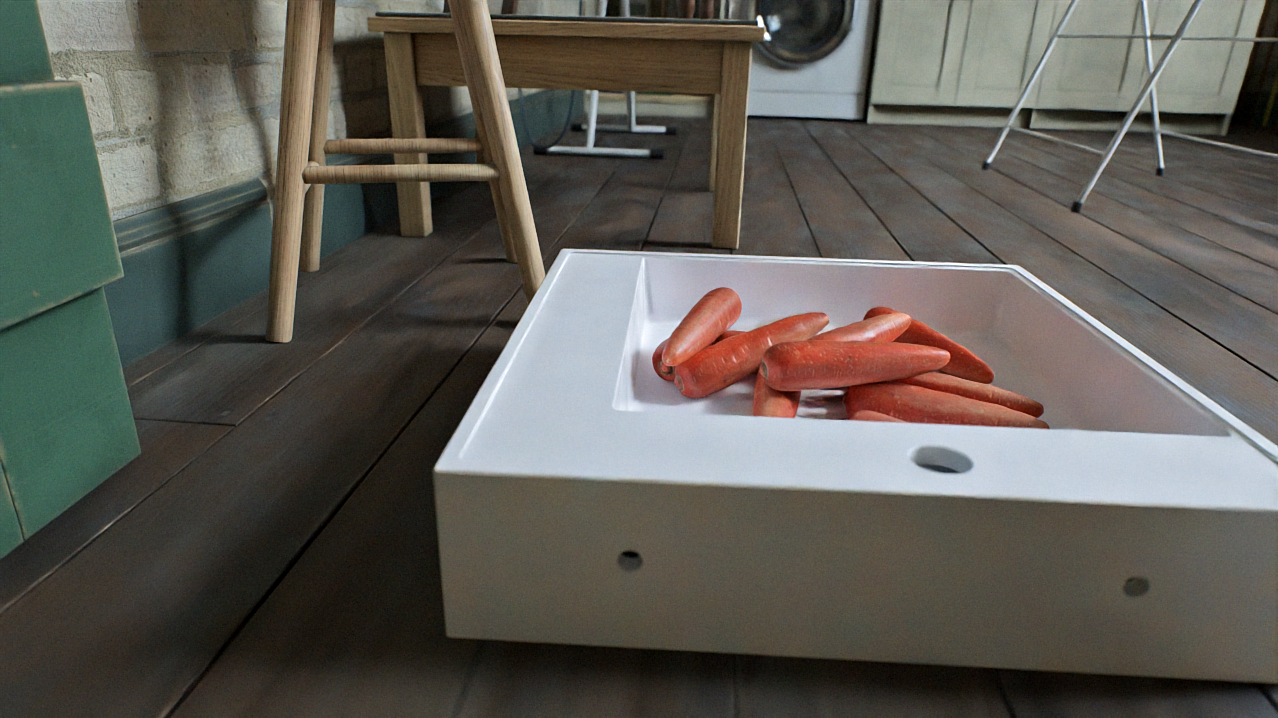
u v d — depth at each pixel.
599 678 0.466
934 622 0.470
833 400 0.732
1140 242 1.523
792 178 2.114
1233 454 0.495
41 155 0.531
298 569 0.554
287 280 0.929
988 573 0.456
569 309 0.722
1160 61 1.652
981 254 1.411
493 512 0.459
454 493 0.455
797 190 1.952
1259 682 0.476
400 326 1.005
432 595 0.531
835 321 0.906
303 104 0.896
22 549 0.567
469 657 0.480
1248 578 0.448
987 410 0.653
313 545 0.579
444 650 0.485
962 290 0.889
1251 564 0.445
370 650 0.483
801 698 0.456
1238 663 0.470
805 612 0.473
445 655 0.481
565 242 1.423
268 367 0.876
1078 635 0.468
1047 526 0.443
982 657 0.478
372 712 0.440
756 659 0.484
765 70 3.499
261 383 0.836
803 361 0.646
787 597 0.469
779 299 0.902
